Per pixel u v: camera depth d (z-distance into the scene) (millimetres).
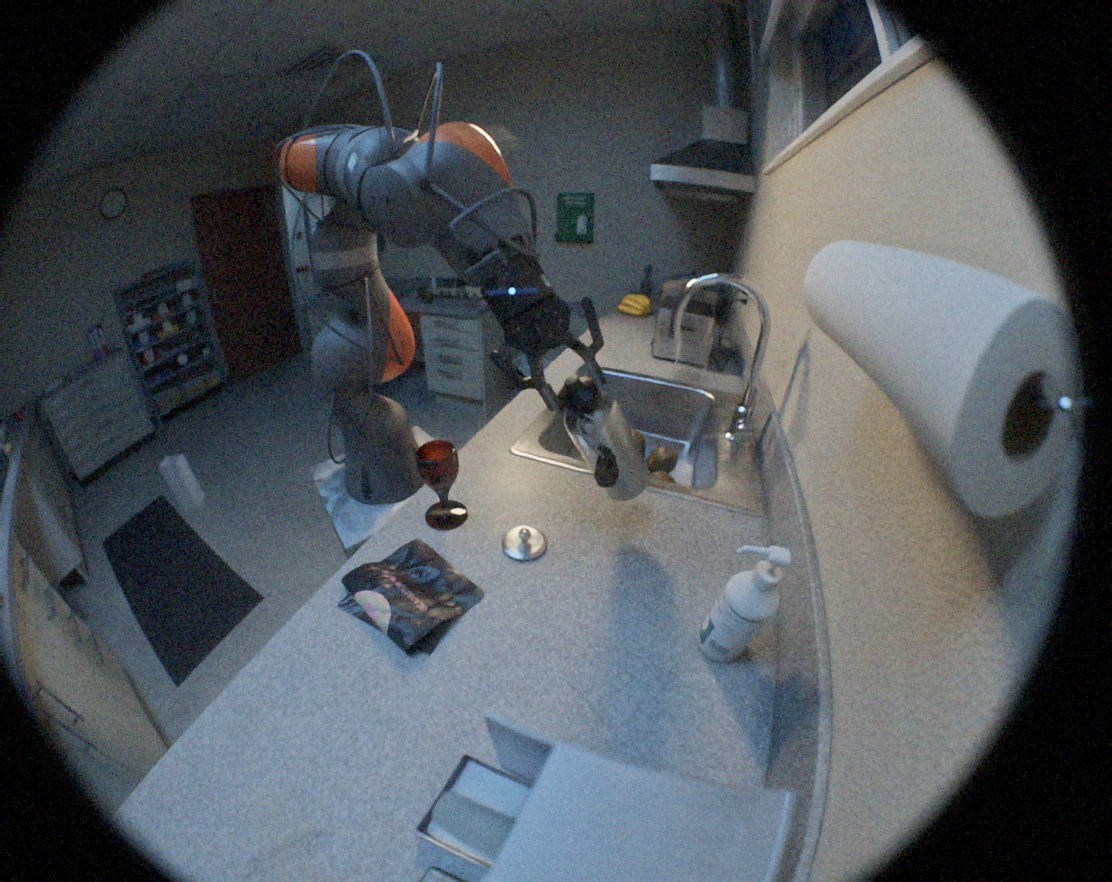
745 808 100
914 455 218
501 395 2815
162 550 1463
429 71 1951
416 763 280
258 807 199
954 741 60
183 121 1510
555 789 124
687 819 103
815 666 259
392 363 779
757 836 85
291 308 3842
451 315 2353
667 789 118
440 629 419
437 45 1613
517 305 379
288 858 160
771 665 348
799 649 306
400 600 432
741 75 1288
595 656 390
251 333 3440
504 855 96
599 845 99
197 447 2365
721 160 1216
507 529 570
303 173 456
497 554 527
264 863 144
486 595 467
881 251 165
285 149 449
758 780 234
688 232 1967
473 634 417
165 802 150
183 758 211
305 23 983
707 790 114
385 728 309
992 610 83
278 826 188
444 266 2806
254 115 2039
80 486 1816
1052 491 52
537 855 96
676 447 1056
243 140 2563
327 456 2287
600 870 88
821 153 439
